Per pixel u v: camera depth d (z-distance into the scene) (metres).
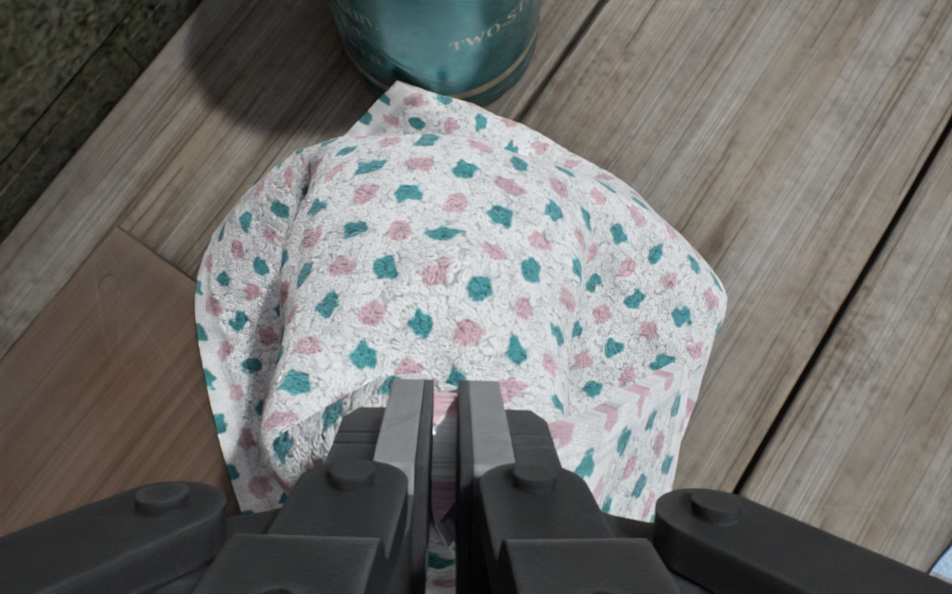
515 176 0.219
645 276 0.252
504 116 0.335
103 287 0.309
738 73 0.336
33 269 0.327
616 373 0.261
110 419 0.296
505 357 0.191
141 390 0.299
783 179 0.323
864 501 0.292
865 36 0.337
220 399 0.293
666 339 0.259
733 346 0.308
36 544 0.072
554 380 0.196
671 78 0.336
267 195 0.276
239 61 0.346
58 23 0.298
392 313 0.192
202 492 0.084
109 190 0.334
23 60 0.293
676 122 0.331
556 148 0.318
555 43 0.343
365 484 0.085
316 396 0.181
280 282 0.219
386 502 0.082
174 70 0.346
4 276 0.326
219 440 0.293
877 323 0.308
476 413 0.112
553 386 0.194
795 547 0.076
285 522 0.078
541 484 0.085
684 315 0.257
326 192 0.220
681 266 0.254
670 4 0.345
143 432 0.295
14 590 0.065
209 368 0.296
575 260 0.217
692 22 0.342
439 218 0.204
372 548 0.064
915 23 0.338
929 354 0.304
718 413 0.302
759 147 0.327
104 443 0.294
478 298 0.194
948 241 0.314
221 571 0.060
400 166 0.217
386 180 0.215
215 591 0.057
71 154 0.342
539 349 0.198
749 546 0.076
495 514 0.081
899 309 0.309
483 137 0.311
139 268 0.310
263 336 0.295
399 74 0.304
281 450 0.167
